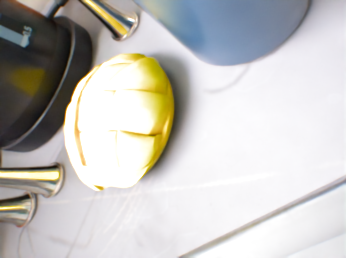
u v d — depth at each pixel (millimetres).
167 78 148
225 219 111
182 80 156
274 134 111
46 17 230
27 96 200
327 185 92
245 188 111
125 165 126
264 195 105
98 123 129
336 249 84
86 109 132
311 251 87
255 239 98
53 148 221
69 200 182
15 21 190
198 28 102
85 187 176
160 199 135
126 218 145
